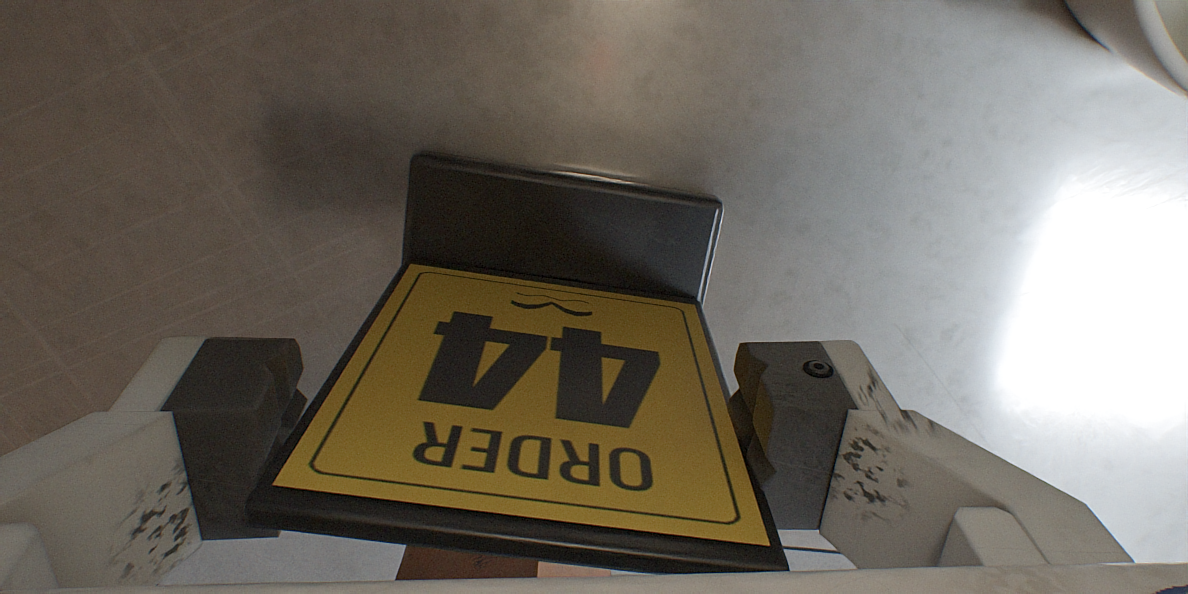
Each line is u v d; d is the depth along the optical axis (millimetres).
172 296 158
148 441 82
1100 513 182
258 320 160
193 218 153
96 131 146
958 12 143
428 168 144
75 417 166
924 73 147
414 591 56
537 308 136
